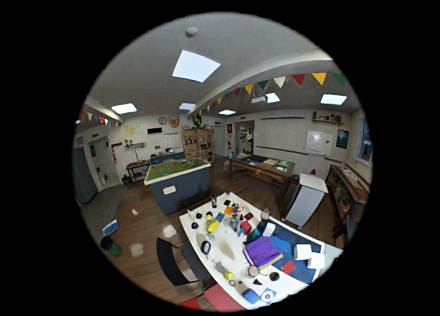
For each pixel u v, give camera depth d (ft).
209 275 1.182
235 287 0.591
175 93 4.788
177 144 11.440
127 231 2.530
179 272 0.927
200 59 2.111
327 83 1.559
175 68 2.346
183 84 3.893
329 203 3.568
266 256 1.076
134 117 6.781
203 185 5.835
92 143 4.756
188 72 2.850
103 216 2.378
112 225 2.200
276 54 1.498
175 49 1.328
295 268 0.619
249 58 2.070
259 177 7.476
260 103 4.724
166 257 1.102
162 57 1.495
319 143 5.947
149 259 1.706
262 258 1.058
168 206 4.378
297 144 8.042
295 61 1.247
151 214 4.311
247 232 1.724
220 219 2.245
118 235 1.973
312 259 0.551
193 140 11.849
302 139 7.436
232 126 15.594
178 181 4.553
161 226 3.650
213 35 1.014
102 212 2.601
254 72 2.619
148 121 8.110
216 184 8.261
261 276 0.723
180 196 4.818
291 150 8.789
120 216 3.238
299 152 8.010
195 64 2.375
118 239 1.761
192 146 13.035
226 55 2.000
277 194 6.153
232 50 1.716
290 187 6.749
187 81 3.664
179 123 10.865
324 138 5.375
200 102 6.753
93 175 3.903
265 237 1.518
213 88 4.869
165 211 4.259
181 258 2.231
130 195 5.647
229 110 10.619
